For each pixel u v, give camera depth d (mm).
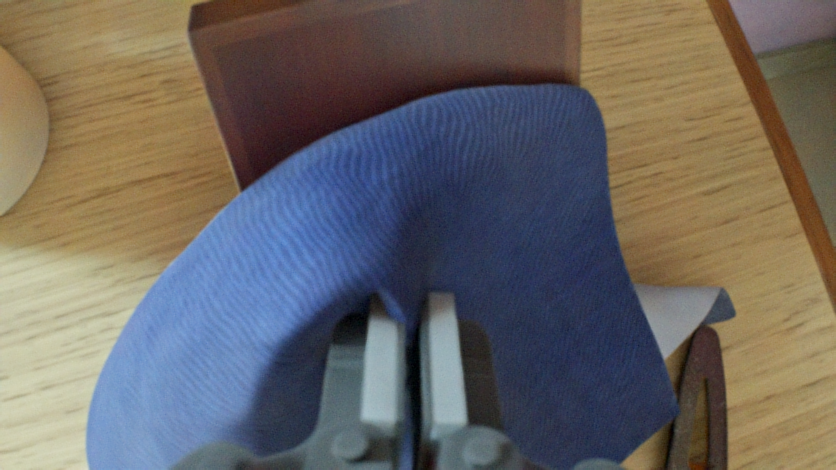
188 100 243
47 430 213
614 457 189
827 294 244
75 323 222
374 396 103
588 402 182
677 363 233
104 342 221
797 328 239
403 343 115
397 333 117
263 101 144
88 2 250
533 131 152
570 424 179
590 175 168
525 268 167
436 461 98
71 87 241
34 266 225
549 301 173
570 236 173
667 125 254
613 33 262
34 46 244
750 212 249
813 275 245
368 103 151
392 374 108
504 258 161
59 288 224
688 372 227
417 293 121
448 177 140
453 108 144
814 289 243
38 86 237
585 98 157
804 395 234
